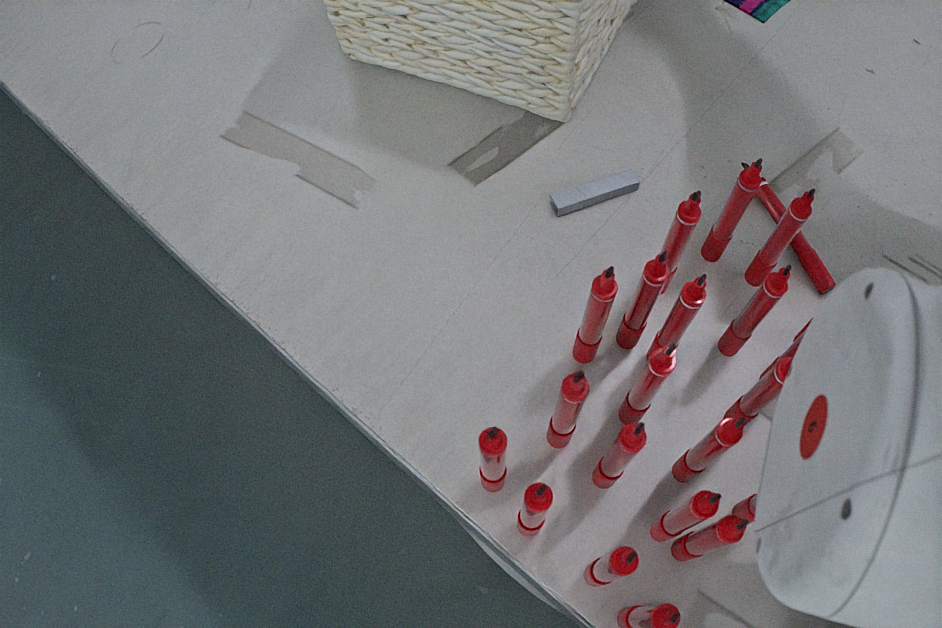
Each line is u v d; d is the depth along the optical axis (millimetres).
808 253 553
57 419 1324
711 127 606
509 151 602
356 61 635
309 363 561
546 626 1210
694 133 604
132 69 653
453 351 559
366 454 1286
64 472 1298
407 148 606
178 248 592
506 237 581
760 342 555
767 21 644
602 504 529
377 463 1282
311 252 584
